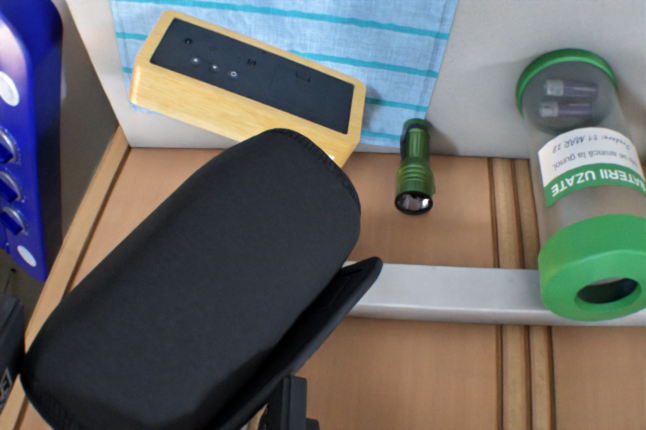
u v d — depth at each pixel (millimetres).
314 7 450
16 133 709
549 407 395
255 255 175
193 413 161
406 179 479
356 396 420
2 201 893
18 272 2791
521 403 400
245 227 177
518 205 521
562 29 427
